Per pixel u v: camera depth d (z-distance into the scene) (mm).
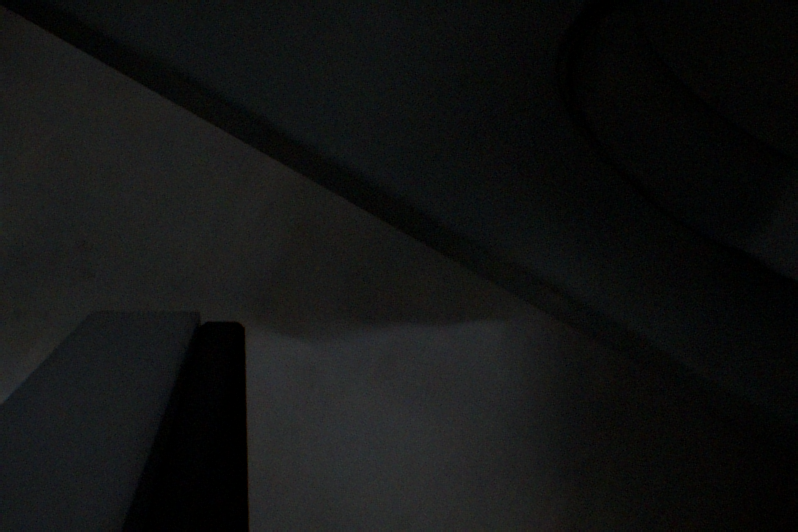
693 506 581
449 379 561
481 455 560
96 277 531
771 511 589
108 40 267
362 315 555
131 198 538
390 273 560
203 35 270
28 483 57
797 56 237
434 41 282
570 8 290
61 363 69
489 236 280
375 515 547
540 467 566
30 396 65
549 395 571
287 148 276
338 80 276
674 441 582
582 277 283
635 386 581
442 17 283
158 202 540
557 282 282
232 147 550
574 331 577
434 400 558
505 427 564
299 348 547
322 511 542
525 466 565
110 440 61
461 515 555
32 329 523
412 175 277
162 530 58
